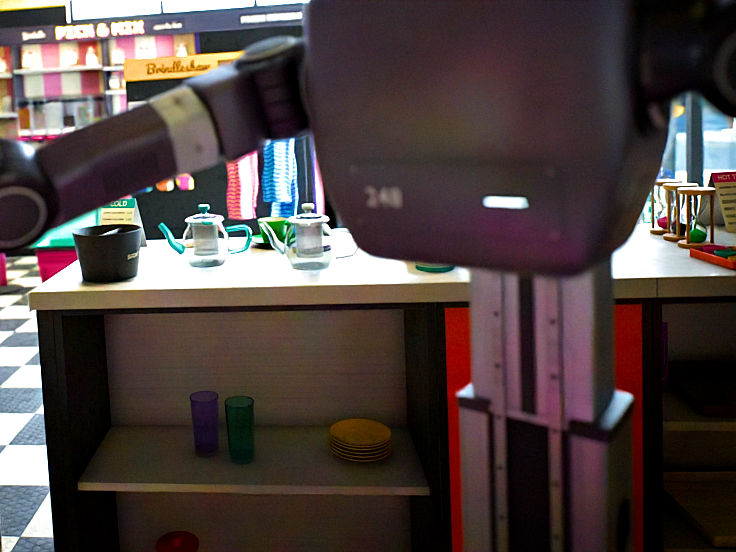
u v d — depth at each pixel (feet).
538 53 1.784
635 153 1.772
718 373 5.160
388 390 5.627
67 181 2.281
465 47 1.911
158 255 5.846
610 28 1.671
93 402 5.496
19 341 13.619
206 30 21.941
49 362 4.901
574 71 1.731
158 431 5.781
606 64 1.682
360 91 2.148
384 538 5.734
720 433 5.330
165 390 5.868
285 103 2.494
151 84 12.963
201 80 2.517
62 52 23.504
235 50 12.882
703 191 4.891
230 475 5.007
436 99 1.983
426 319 4.542
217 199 12.987
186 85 2.578
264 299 4.600
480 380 2.669
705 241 5.035
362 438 5.195
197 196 13.030
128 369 5.894
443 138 1.981
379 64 2.095
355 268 4.959
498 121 1.870
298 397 5.727
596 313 2.414
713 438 5.339
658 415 4.407
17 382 11.422
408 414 5.552
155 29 22.142
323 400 5.702
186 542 5.386
